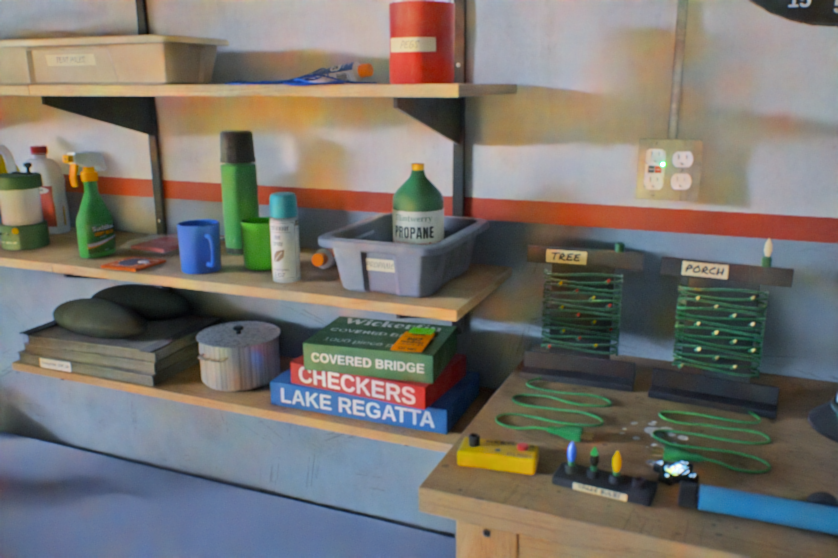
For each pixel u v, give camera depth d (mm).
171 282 1471
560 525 946
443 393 1463
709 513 950
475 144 1523
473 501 987
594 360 1362
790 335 1377
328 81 1420
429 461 1742
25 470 2003
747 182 1346
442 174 1565
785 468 1059
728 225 1374
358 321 1585
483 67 1480
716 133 1346
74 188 1968
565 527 944
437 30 1237
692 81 1342
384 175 1617
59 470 2002
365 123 1606
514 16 1435
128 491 1898
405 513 1802
